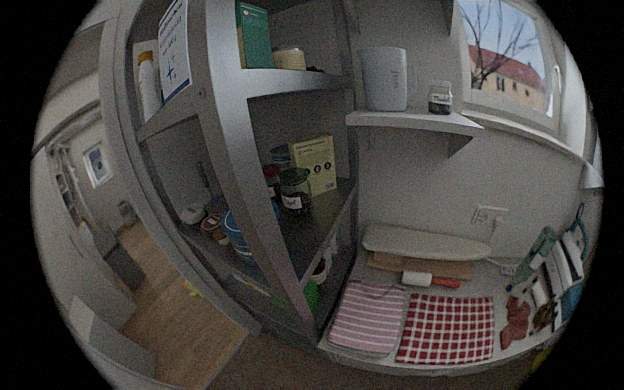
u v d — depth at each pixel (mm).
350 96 449
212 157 142
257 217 168
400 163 496
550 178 215
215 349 856
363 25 333
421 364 246
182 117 142
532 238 321
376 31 331
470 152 376
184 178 583
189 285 1306
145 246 1901
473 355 186
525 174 287
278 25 410
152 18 138
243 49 175
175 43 122
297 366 802
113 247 1007
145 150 327
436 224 532
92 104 501
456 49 260
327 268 608
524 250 357
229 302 815
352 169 562
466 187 425
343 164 583
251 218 161
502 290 315
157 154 462
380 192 574
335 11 324
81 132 1073
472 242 442
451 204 474
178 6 89
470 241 449
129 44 161
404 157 482
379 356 301
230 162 133
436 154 432
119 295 784
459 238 476
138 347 452
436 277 479
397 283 507
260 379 685
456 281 417
